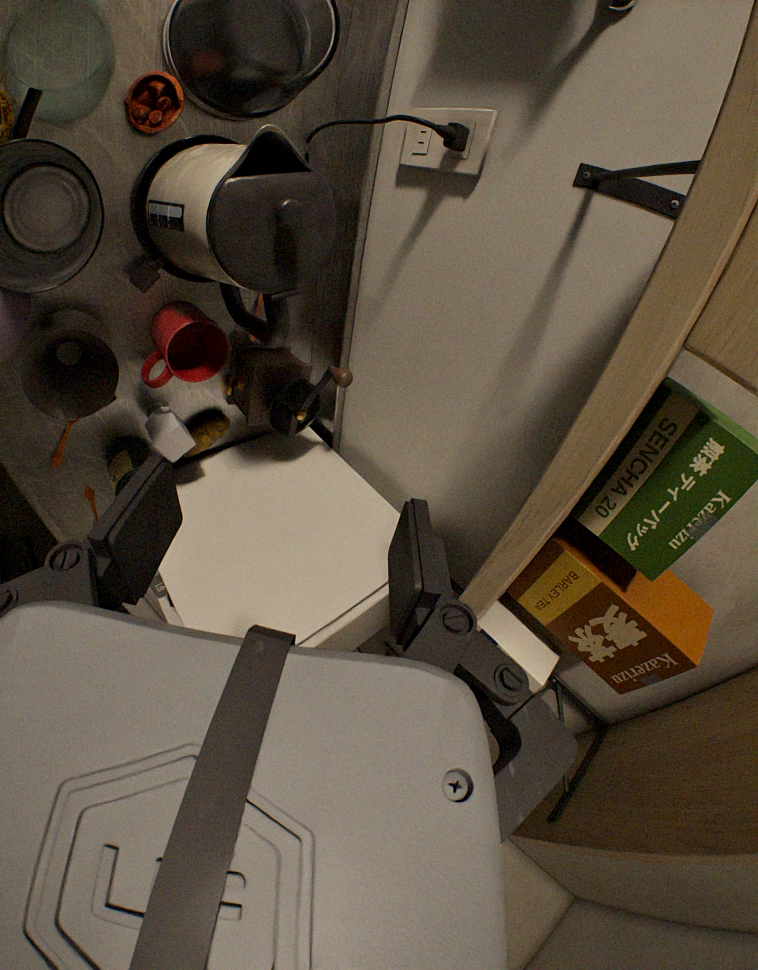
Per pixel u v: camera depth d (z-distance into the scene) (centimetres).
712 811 16.3
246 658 5.1
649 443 19.6
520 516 17.4
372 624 51.6
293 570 45.7
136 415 44.1
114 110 19.2
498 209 28.7
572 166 22.0
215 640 5.3
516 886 83.3
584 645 30.0
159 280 35.3
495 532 47.1
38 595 6.2
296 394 47.5
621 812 25.3
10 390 28.7
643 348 10.2
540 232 27.0
